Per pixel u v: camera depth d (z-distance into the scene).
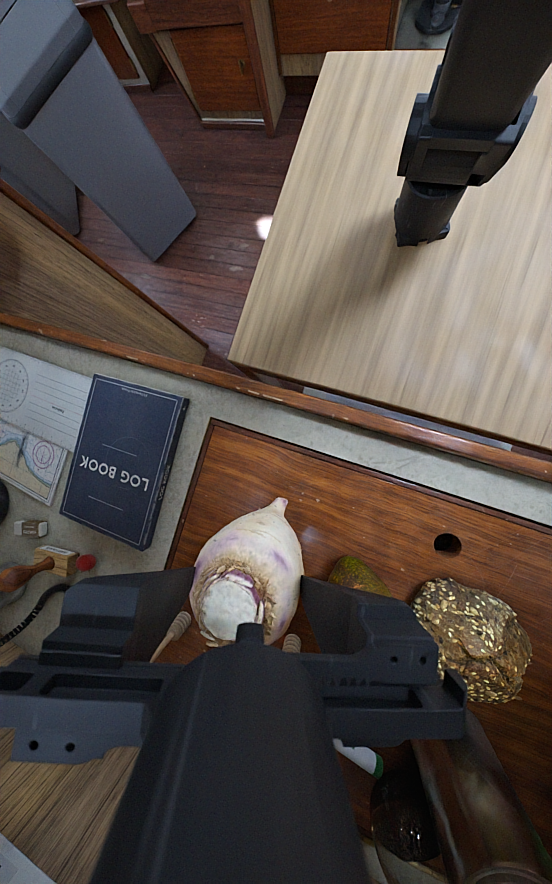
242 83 1.044
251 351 0.323
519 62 0.115
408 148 0.191
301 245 0.313
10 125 1.120
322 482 0.287
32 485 0.375
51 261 0.552
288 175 0.320
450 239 0.276
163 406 0.317
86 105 0.764
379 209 0.294
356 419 0.264
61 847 0.225
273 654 0.077
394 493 0.270
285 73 1.070
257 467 0.304
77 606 0.096
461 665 0.218
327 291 0.304
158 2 0.867
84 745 0.081
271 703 0.061
